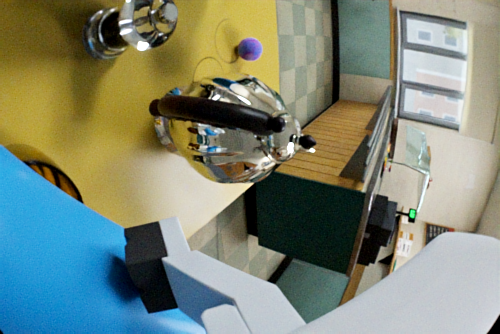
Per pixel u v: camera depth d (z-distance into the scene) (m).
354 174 1.537
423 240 2.946
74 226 0.054
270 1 0.429
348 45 3.103
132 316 0.053
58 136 0.189
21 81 0.147
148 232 0.059
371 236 1.571
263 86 0.258
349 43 3.084
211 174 0.254
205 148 0.226
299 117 2.607
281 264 2.992
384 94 2.943
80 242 0.052
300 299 2.484
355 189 1.450
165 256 0.051
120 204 0.260
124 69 0.235
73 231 0.052
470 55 2.148
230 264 2.000
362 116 2.694
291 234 1.835
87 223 0.061
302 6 2.268
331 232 1.633
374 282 2.524
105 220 0.074
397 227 3.249
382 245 1.559
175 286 0.051
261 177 0.283
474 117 2.387
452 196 2.913
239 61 0.390
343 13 2.952
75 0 0.167
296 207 1.720
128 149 0.259
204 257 0.050
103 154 0.234
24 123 0.158
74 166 0.208
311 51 2.614
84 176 0.219
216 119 0.160
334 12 3.017
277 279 2.782
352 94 3.351
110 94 0.228
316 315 2.265
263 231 1.983
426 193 3.165
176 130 0.235
